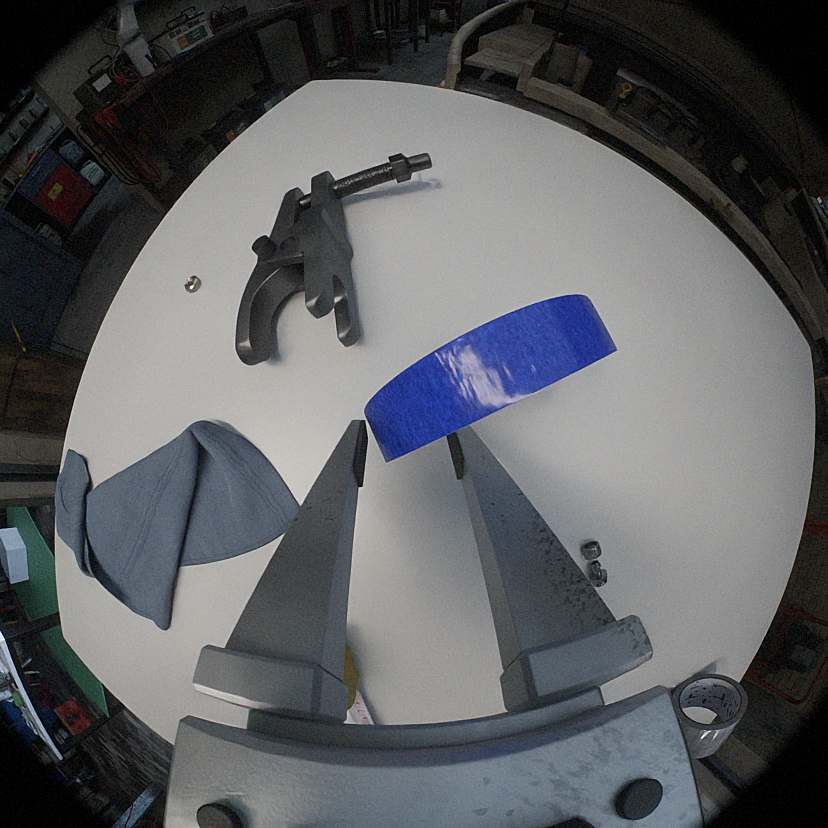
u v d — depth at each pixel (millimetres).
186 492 179
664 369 200
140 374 208
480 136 234
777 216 329
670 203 226
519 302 207
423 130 236
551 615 50
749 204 375
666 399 196
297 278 192
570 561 61
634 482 189
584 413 197
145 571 180
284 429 199
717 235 222
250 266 216
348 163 230
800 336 203
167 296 217
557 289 209
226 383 204
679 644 165
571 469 192
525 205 220
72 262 1056
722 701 97
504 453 195
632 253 214
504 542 70
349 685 149
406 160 178
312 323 208
